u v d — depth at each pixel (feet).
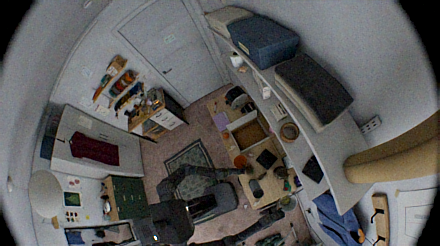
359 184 0.697
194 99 8.711
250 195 3.436
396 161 0.210
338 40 0.619
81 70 3.300
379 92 0.445
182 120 7.814
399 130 0.297
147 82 6.006
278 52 1.226
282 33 1.108
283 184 3.224
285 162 3.191
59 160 2.913
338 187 0.800
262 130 3.898
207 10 3.341
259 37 1.184
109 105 5.326
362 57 0.468
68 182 3.742
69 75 2.989
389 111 0.385
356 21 0.293
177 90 7.424
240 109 4.377
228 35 1.788
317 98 0.874
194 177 7.206
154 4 2.803
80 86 3.850
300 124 1.116
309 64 0.991
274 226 5.027
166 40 4.481
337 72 0.884
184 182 7.305
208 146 7.530
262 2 1.151
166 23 3.767
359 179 0.597
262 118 4.026
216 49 5.846
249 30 1.282
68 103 3.958
